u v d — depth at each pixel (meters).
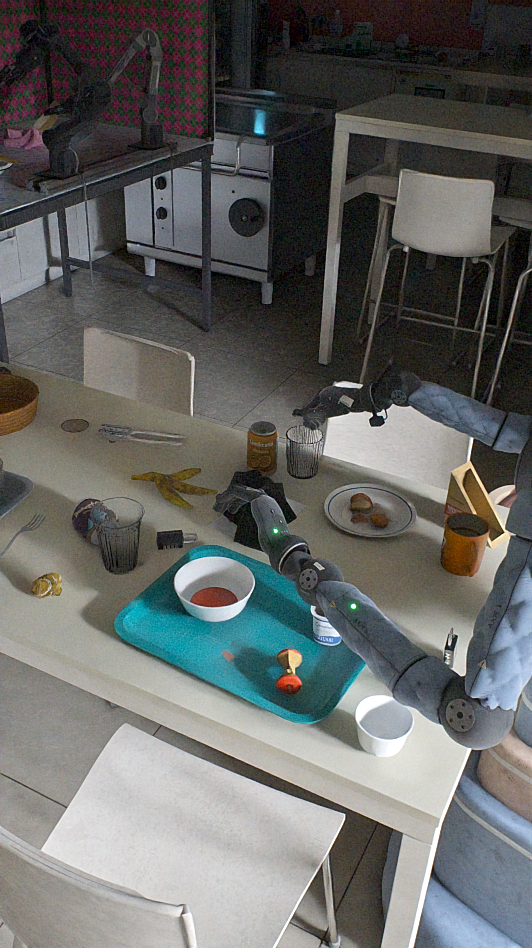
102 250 5.281
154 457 1.968
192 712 1.348
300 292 4.895
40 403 2.165
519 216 3.629
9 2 3.854
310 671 1.419
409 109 3.650
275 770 1.324
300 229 4.718
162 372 2.357
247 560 1.629
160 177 4.556
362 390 1.755
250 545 1.697
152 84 3.476
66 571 1.620
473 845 1.598
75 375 3.942
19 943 1.480
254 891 1.425
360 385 2.155
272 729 1.321
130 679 1.398
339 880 1.912
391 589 1.605
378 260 4.354
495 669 1.069
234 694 1.353
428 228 3.284
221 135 4.226
